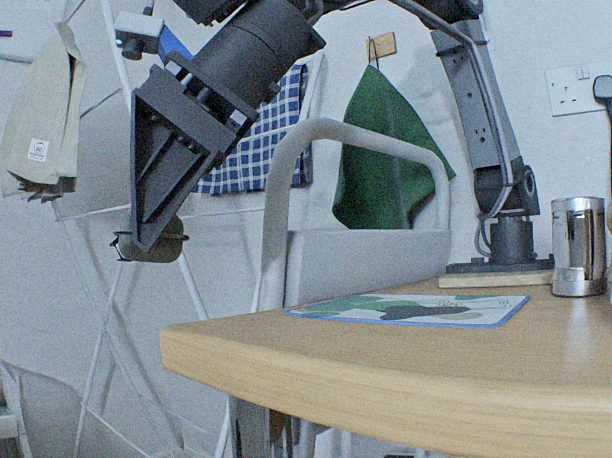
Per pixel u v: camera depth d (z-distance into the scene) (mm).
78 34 1204
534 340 221
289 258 455
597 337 200
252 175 1084
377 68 848
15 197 1062
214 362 279
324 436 973
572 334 218
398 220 851
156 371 1360
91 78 1246
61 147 685
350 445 920
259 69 299
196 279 1326
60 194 858
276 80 320
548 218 656
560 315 277
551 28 633
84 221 1223
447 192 723
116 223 1303
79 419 1134
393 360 216
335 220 971
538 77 660
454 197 781
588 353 176
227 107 277
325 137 489
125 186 1332
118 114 1319
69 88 678
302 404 226
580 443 126
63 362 1127
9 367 997
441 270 697
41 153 686
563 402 135
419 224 831
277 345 264
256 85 302
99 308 1237
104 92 1281
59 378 1110
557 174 644
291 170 446
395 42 862
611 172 554
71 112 683
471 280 500
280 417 311
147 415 1184
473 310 333
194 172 278
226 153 318
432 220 812
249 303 1158
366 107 873
